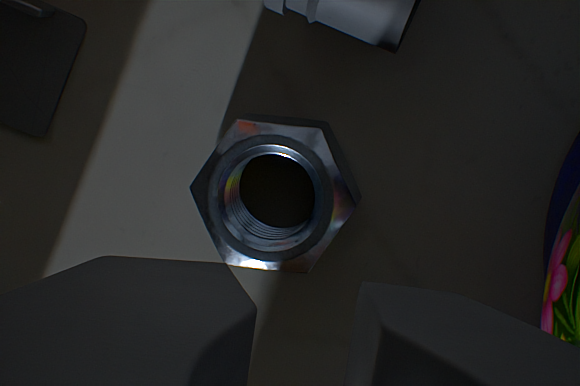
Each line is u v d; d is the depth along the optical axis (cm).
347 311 29.1
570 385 12.5
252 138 27.1
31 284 14.0
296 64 28.5
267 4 26.2
